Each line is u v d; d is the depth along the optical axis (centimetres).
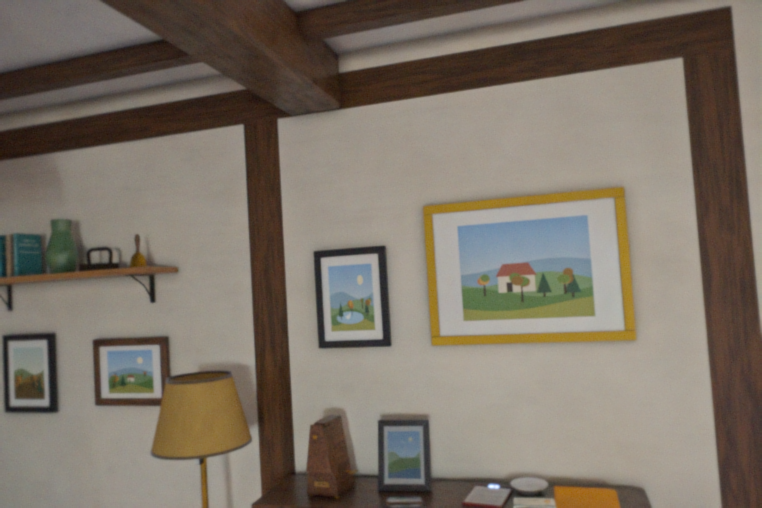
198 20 130.5
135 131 227.1
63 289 235.1
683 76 171.5
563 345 179.0
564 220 178.4
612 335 173.0
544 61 183.0
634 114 175.1
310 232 204.6
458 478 187.1
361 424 197.0
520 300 181.5
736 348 165.3
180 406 174.1
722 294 166.8
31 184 241.6
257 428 208.2
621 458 173.3
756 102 165.9
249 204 211.7
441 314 188.6
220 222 215.1
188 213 219.2
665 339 170.8
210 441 172.3
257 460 207.9
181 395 175.0
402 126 196.0
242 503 209.1
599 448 175.1
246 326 210.7
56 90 223.3
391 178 196.6
